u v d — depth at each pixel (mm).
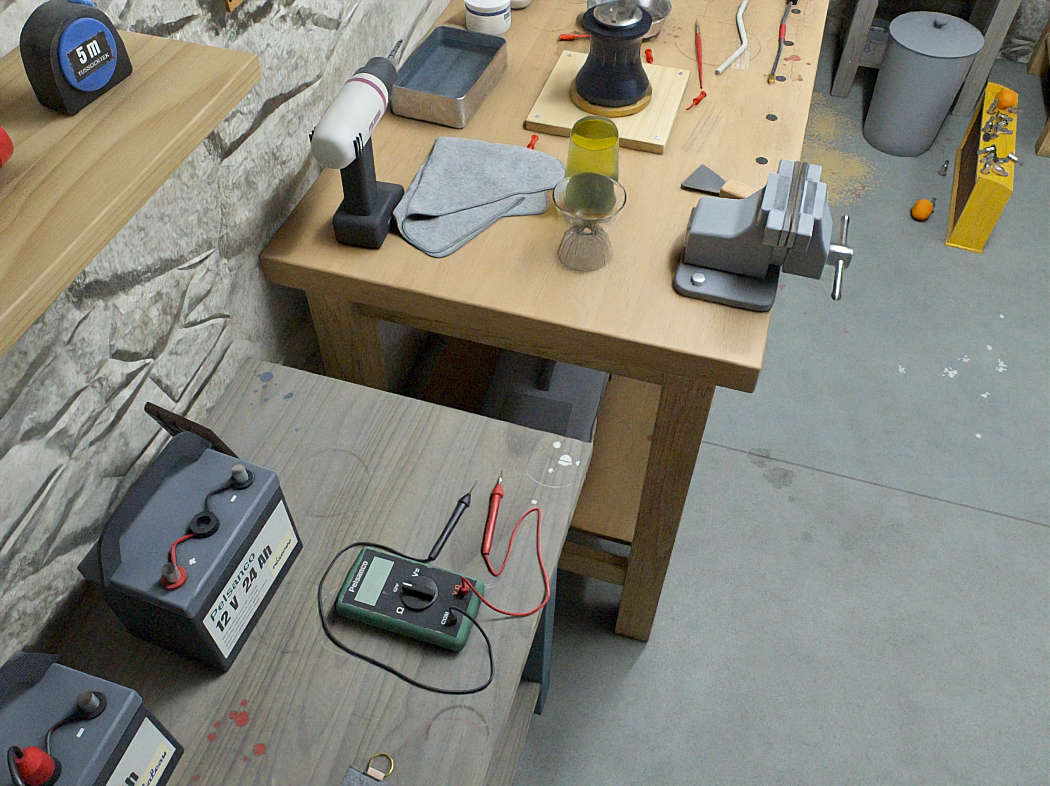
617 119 1368
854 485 2022
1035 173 2774
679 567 1888
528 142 1360
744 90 1452
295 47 1168
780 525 1954
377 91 1107
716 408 2168
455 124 1375
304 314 1377
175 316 1049
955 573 1877
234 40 1034
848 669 1743
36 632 940
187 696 927
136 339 988
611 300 1136
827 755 1637
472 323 1161
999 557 1902
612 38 1287
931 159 2823
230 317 1169
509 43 1551
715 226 1118
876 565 1890
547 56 1523
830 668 1744
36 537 905
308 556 1033
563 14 1617
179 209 1008
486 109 1419
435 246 1198
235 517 884
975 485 2021
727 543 1926
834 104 3027
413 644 963
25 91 692
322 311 1299
